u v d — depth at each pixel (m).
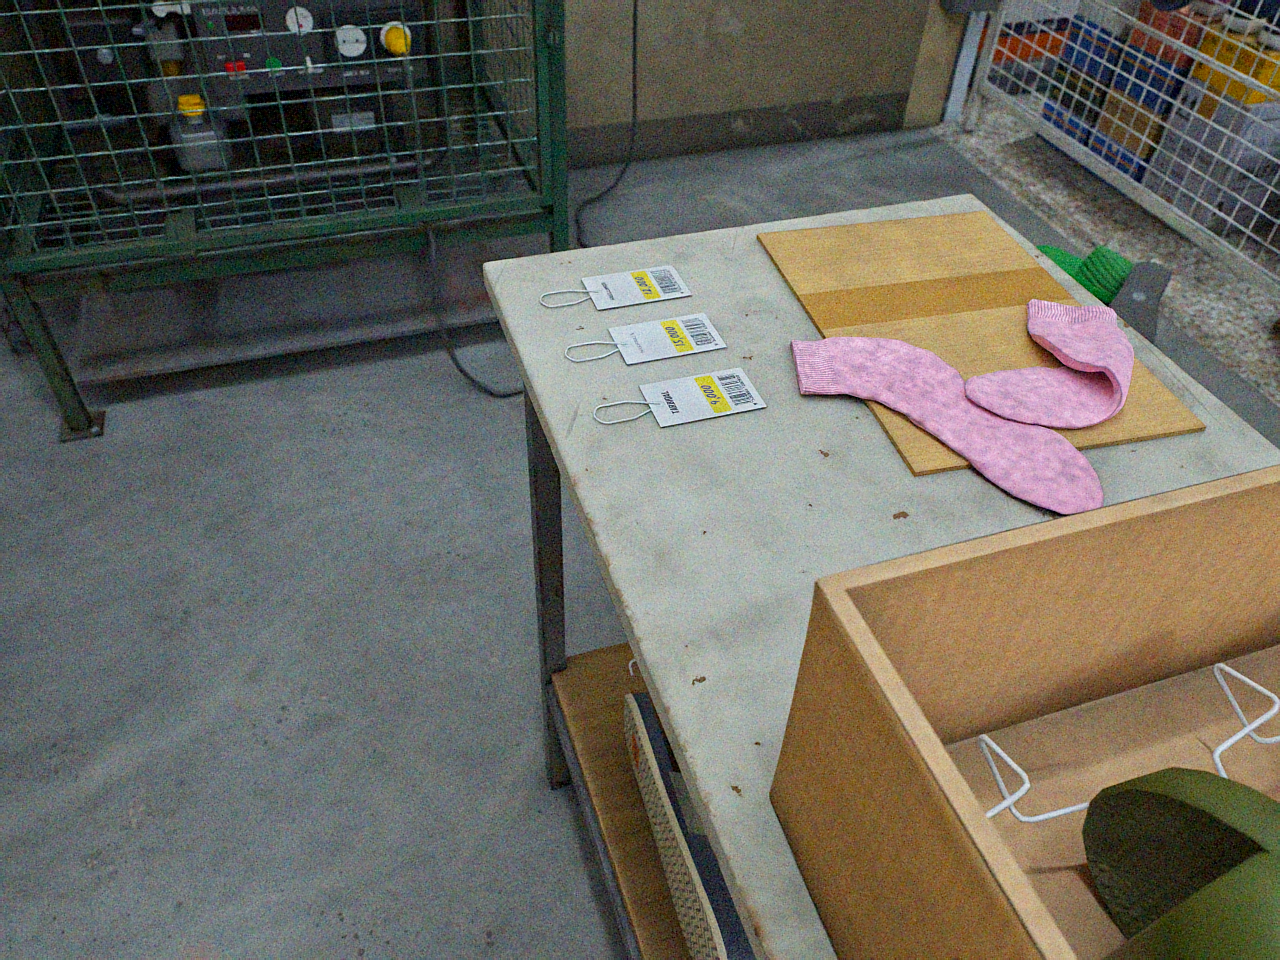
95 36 1.540
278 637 1.431
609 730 1.041
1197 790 0.345
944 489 0.597
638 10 2.330
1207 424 0.651
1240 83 2.161
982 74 2.679
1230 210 2.347
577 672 1.093
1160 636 0.453
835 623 0.333
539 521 0.921
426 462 1.715
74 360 1.892
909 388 0.651
